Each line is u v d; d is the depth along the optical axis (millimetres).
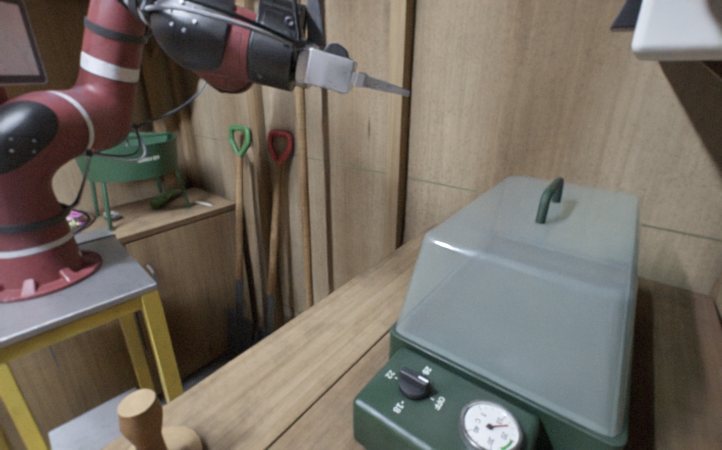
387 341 511
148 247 1255
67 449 935
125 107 809
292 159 1276
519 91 761
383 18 903
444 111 876
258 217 1520
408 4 825
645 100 640
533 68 732
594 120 695
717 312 630
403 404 345
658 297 622
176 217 1344
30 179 649
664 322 558
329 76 423
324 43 450
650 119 643
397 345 431
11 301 678
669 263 688
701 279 665
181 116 1588
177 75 1535
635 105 650
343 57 436
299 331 529
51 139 645
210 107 1500
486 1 749
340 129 1097
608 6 633
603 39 651
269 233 1449
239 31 413
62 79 1266
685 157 629
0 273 693
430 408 341
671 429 388
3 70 656
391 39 864
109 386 1257
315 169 1218
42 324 624
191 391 427
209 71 455
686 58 137
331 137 1130
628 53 635
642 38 123
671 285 659
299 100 1004
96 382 1219
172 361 824
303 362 472
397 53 865
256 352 488
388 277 673
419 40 862
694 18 114
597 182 722
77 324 664
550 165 766
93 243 921
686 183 638
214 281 1507
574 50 682
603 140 695
